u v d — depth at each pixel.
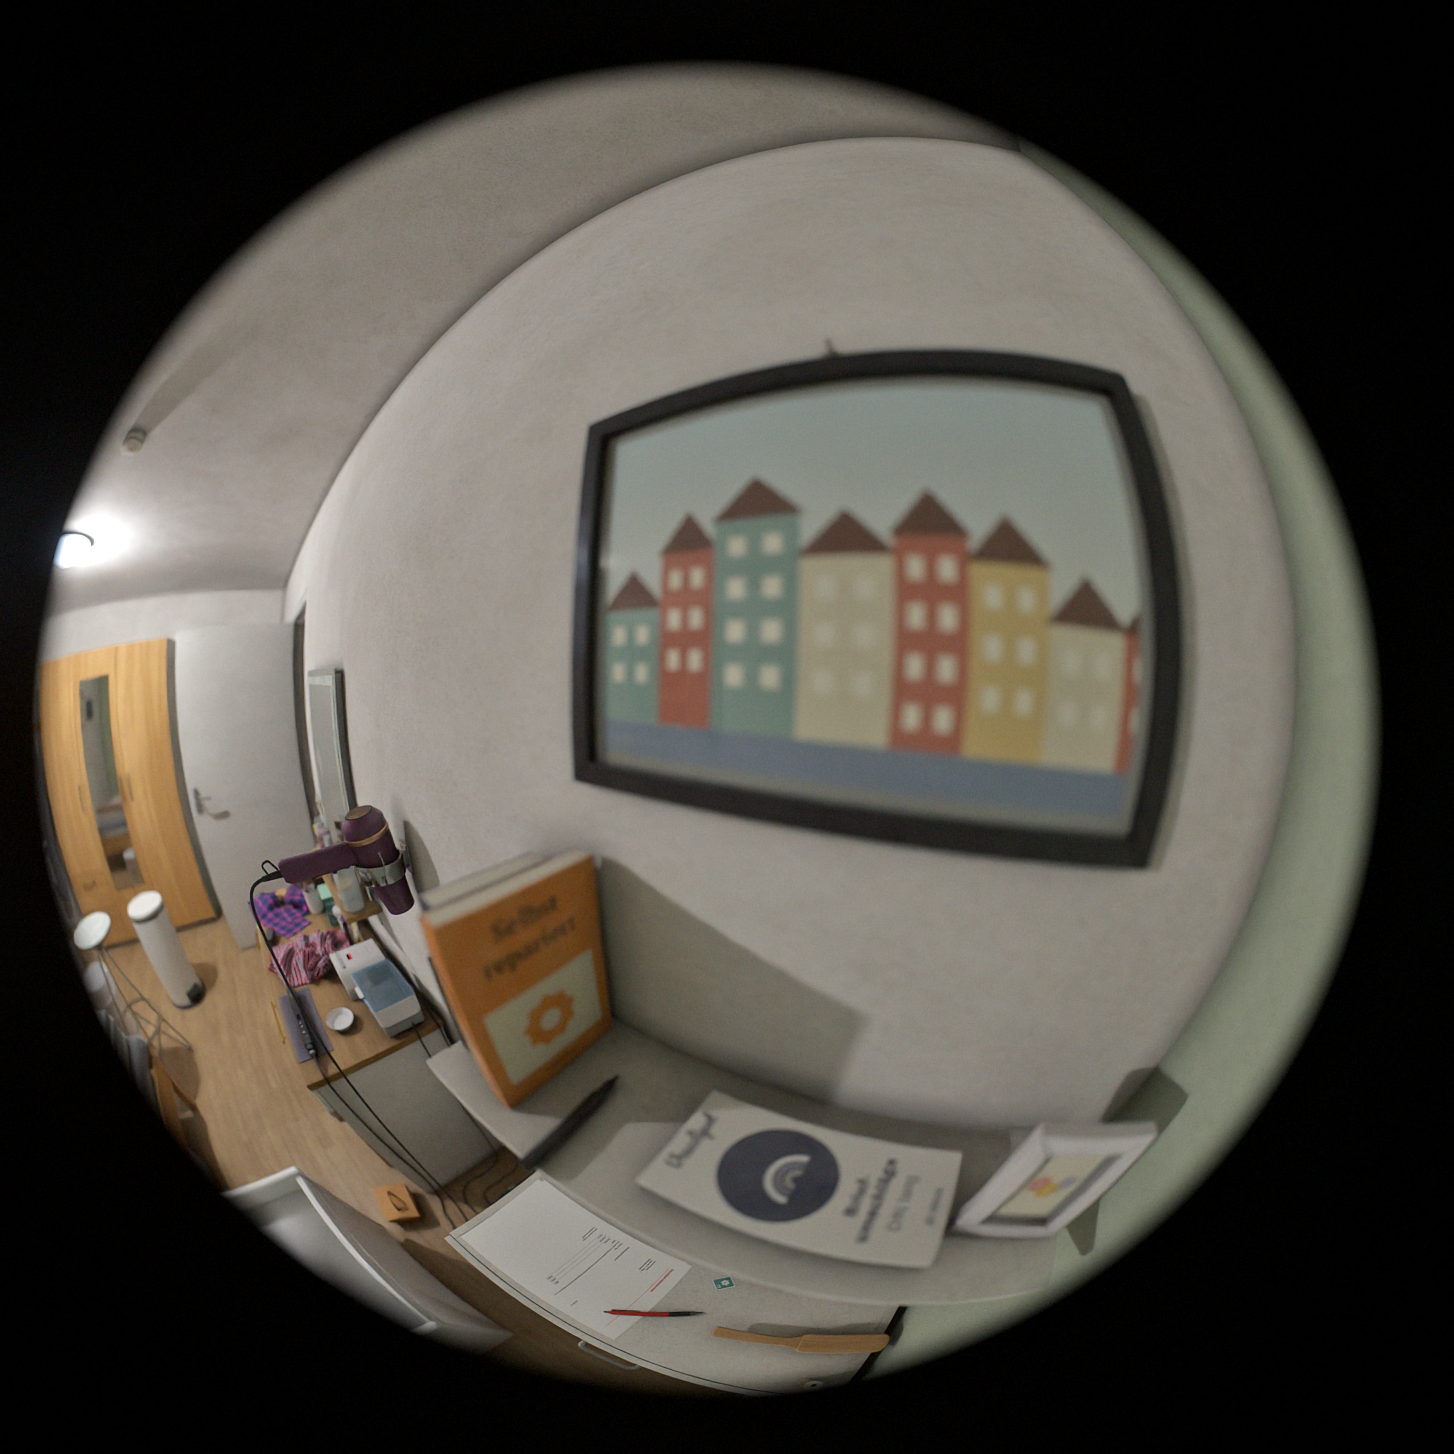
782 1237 0.115
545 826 0.368
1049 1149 0.084
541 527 0.328
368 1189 0.358
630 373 0.265
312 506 1.032
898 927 0.221
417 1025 0.692
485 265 0.312
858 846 0.230
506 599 0.361
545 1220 0.278
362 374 0.479
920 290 0.144
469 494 0.389
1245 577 0.077
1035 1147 0.091
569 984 0.298
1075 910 0.164
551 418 0.313
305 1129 0.432
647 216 0.222
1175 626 0.111
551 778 0.353
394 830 0.628
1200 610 0.106
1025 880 0.181
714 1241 0.122
